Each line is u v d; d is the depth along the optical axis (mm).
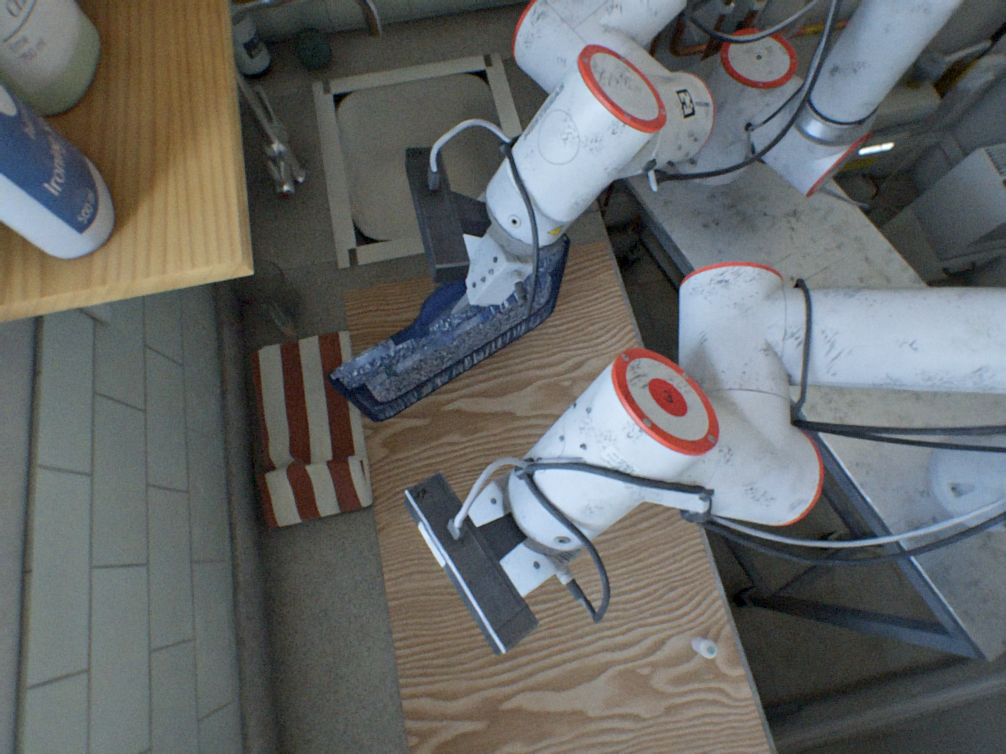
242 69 982
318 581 735
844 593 1575
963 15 1393
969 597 788
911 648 1531
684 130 457
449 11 1060
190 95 369
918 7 577
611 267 889
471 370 830
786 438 381
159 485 559
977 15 1404
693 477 342
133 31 386
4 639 364
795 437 392
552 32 480
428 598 727
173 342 647
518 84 1014
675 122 441
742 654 713
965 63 1464
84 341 493
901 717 1315
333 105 991
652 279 1893
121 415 523
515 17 1068
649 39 506
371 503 762
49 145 291
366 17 698
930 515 824
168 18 391
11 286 322
